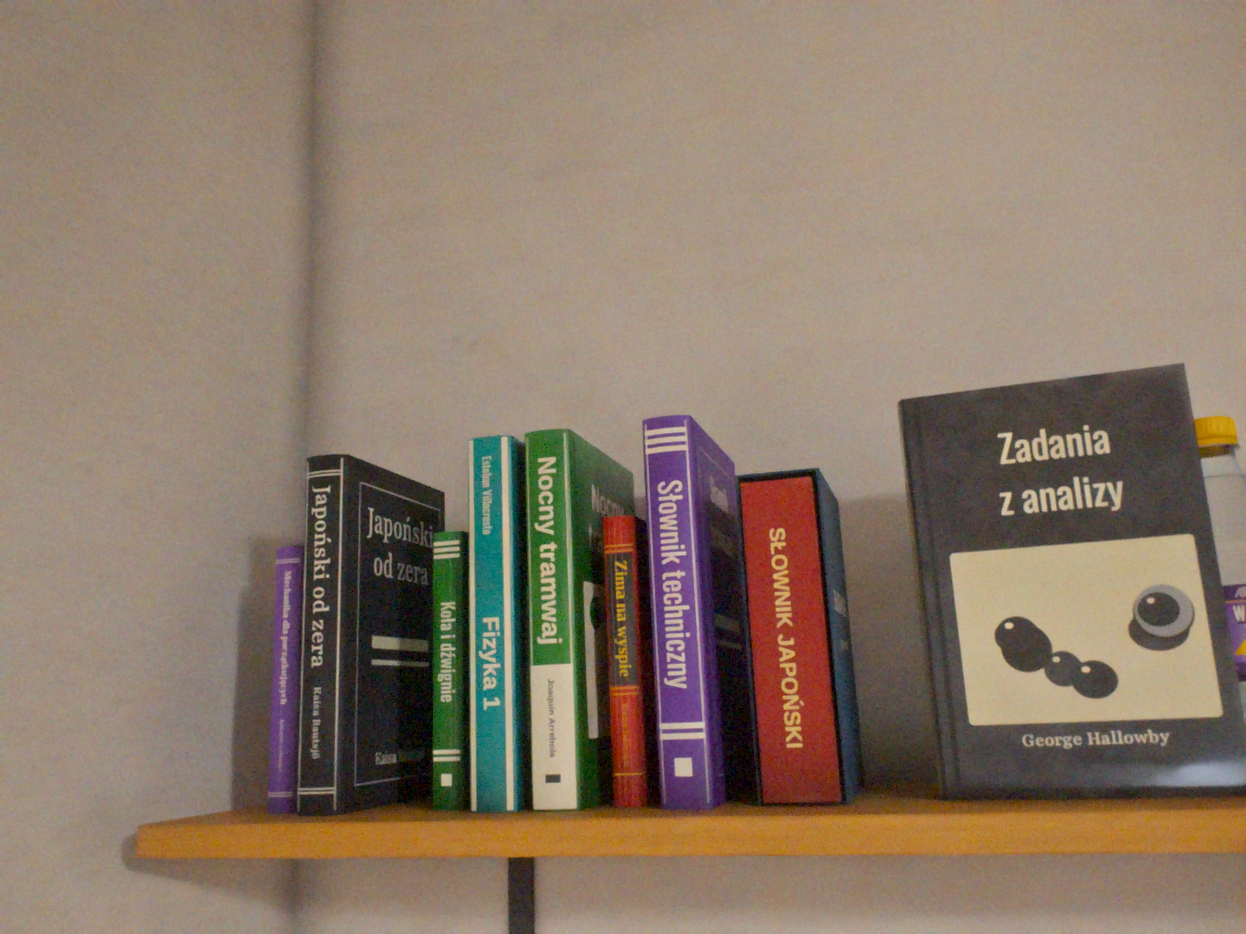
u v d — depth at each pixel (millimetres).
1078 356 818
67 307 727
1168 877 730
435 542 737
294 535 957
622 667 680
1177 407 615
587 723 676
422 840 627
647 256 936
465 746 703
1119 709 594
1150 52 852
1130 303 816
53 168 728
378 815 678
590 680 691
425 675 825
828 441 857
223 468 870
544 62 1008
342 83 1068
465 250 989
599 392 921
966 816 550
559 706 662
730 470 807
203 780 808
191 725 801
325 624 719
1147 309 811
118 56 802
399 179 1025
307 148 1050
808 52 934
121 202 789
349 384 993
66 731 687
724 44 959
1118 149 843
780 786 624
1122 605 604
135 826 736
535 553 689
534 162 988
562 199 972
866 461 846
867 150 900
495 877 858
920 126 892
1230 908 716
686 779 632
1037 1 887
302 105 1050
